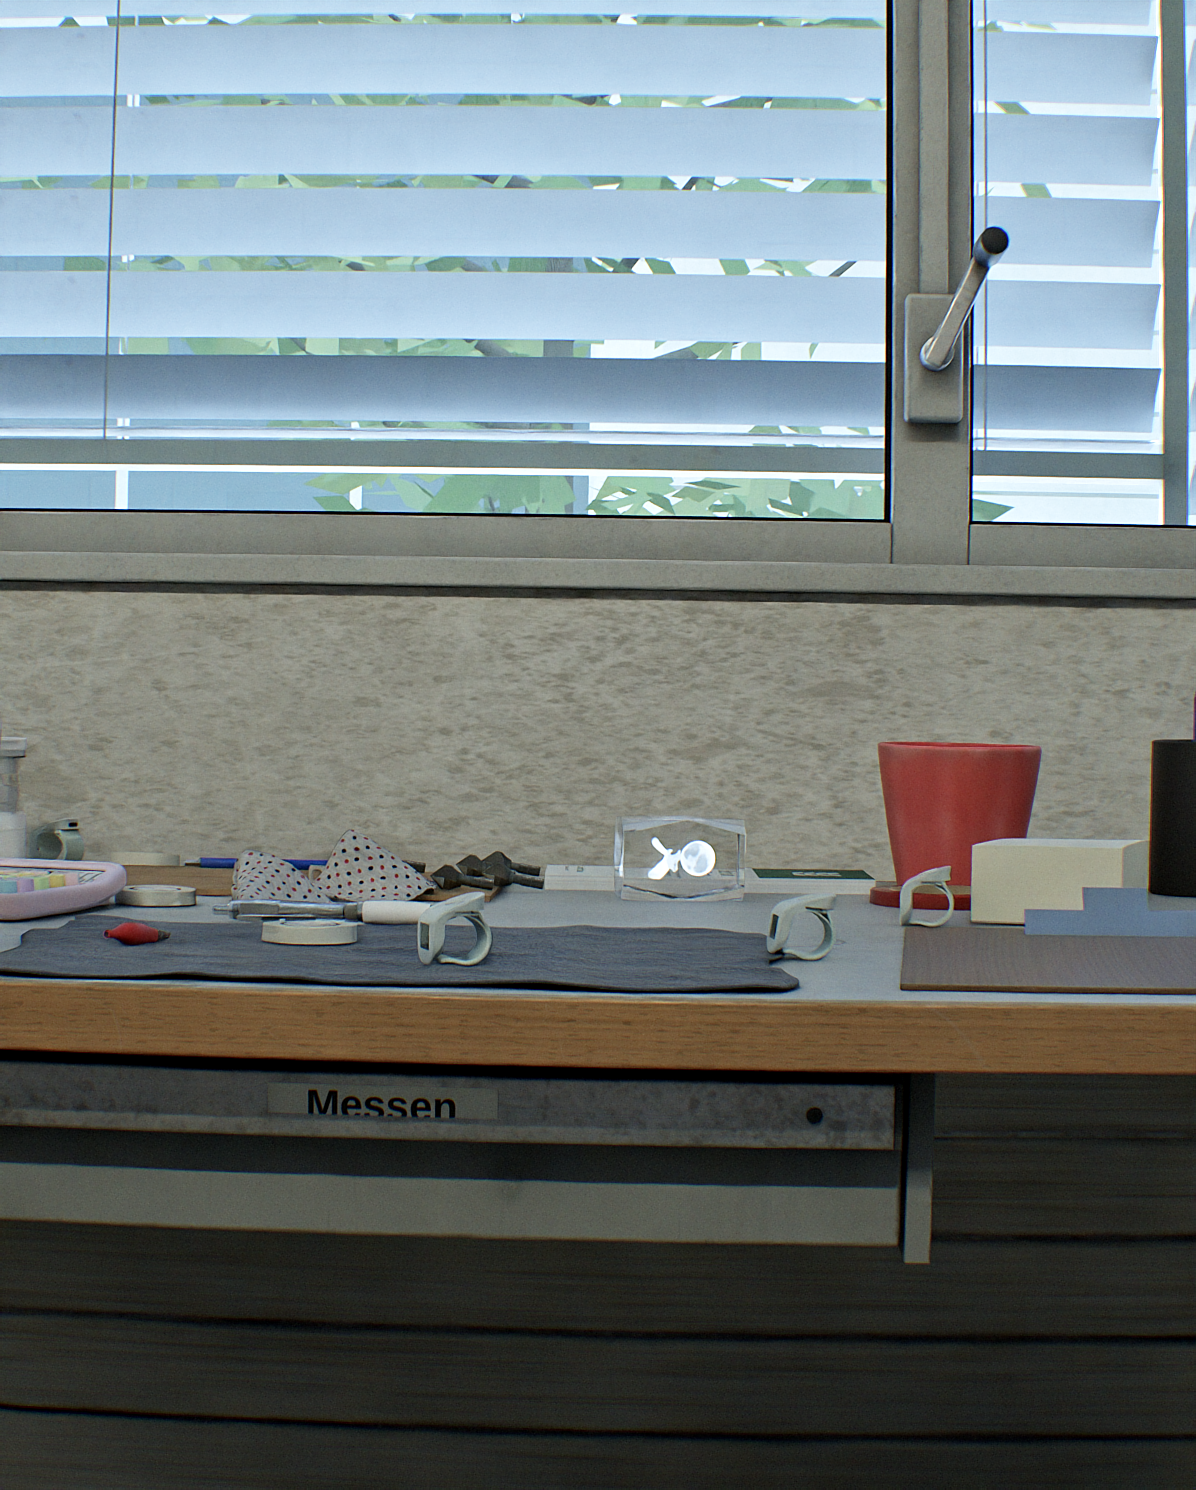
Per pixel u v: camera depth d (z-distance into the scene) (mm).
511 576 2274
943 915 1820
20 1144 1417
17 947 1491
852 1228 1395
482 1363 2178
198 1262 2190
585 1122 1374
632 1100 1374
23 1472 2196
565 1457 2174
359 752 2294
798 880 1993
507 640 2289
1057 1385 2155
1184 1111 2152
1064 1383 2154
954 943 1594
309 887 1794
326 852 2294
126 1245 2194
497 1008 1335
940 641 2271
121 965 1416
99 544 2480
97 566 2292
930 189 2429
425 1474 2179
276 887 1780
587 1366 2174
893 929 1716
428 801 2291
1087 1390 2153
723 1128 1371
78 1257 2195
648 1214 1400
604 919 1761
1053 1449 2154
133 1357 2192
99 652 2306
